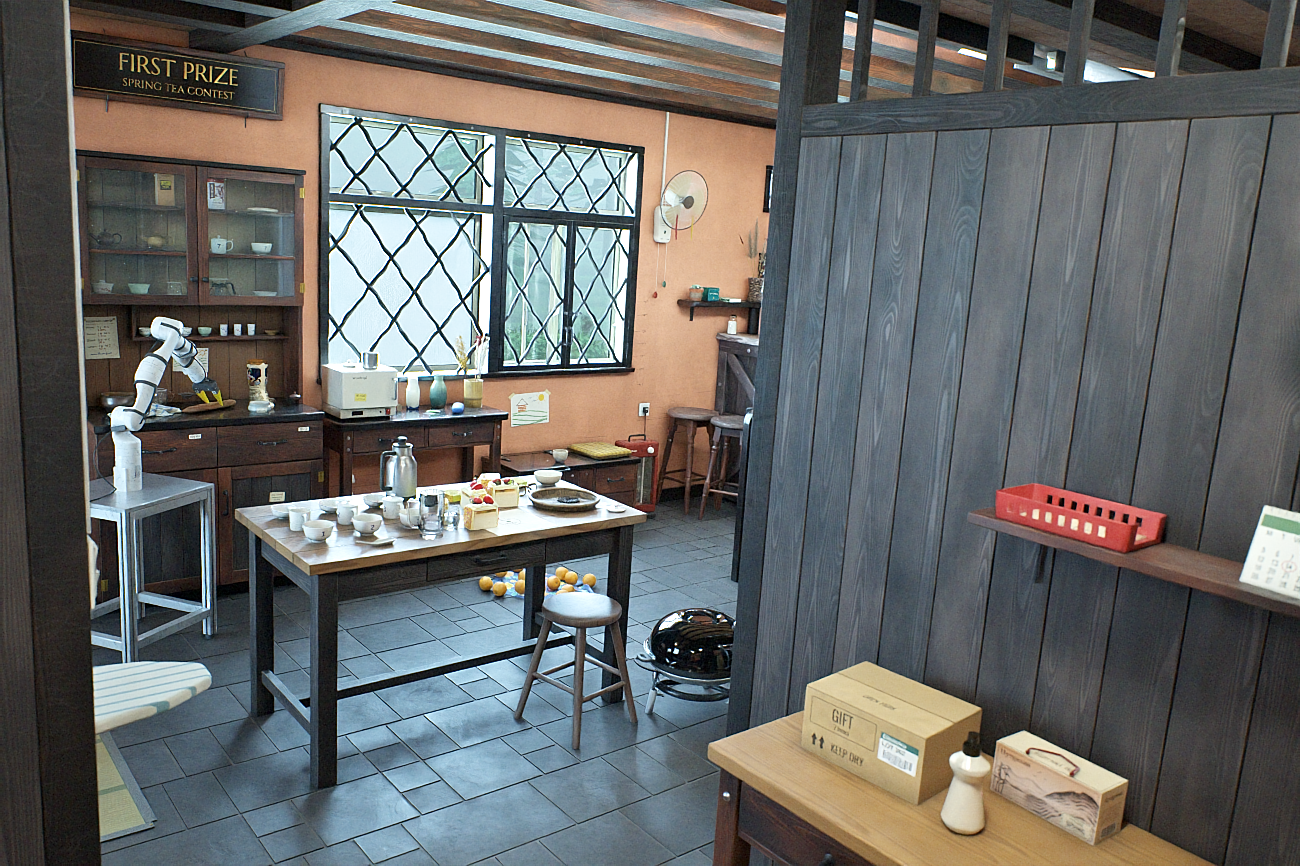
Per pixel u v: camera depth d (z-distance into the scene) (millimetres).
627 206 6394
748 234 7079
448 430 5472
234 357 5031
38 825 1634
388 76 5278
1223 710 1703
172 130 4692
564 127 5994
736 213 6972
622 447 6430
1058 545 1747
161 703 1934
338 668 4106
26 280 1482
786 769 1947
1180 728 1760
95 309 4608
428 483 5871
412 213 5629
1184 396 1715
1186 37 3381
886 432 2205
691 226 6419
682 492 7129
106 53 4426
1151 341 1752
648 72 5330
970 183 2004
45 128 1462
